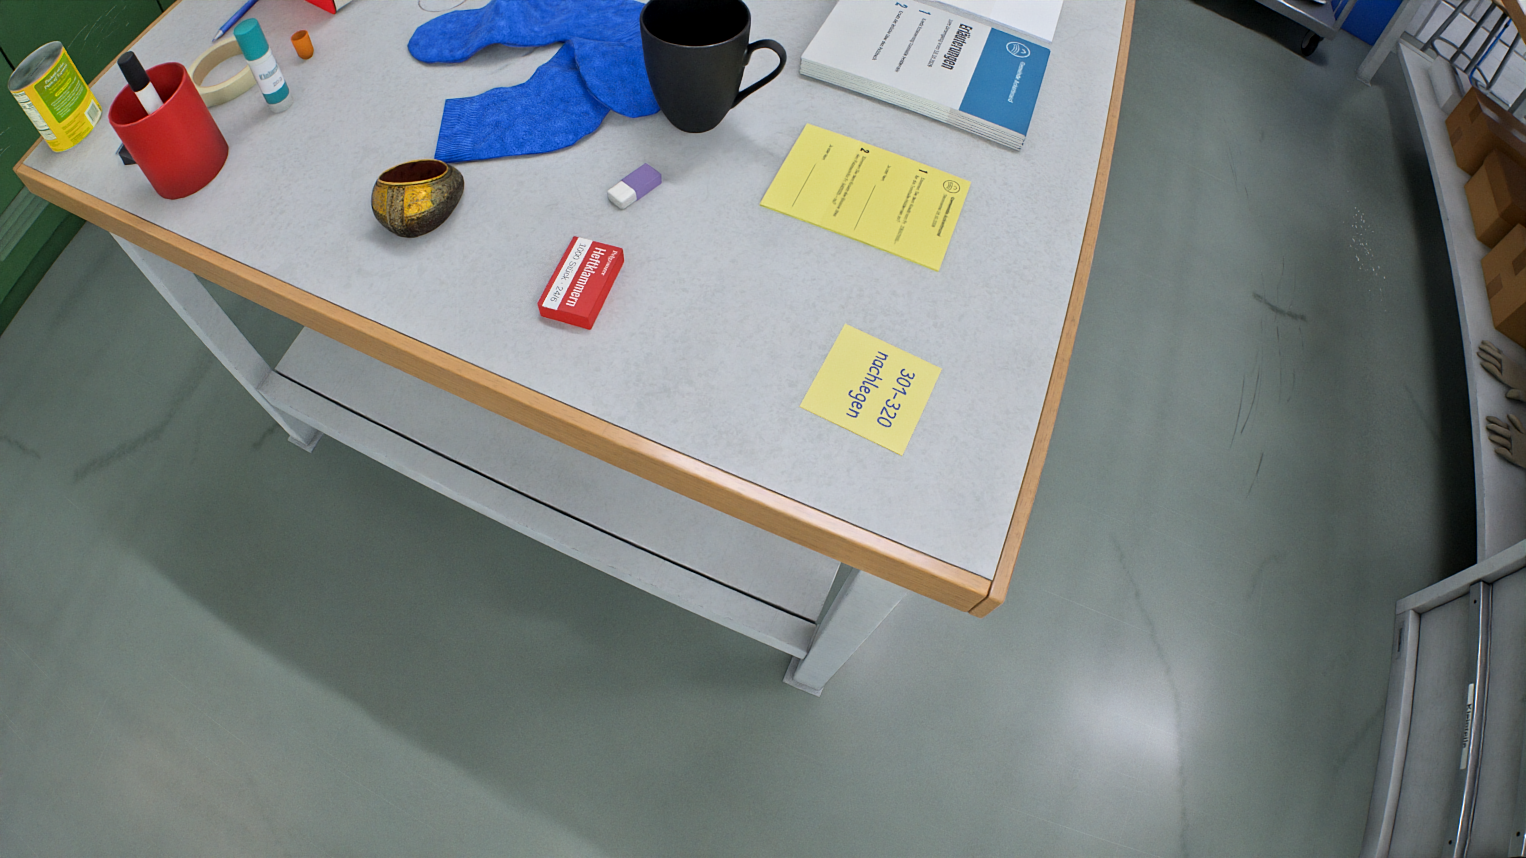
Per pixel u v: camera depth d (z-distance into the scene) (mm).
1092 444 1386
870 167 639
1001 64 688
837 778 1125
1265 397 1454
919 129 666
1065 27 759
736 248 597
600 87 639
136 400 1337
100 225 644
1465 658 1024
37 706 1056
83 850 959
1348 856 1052
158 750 1058
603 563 1041
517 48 698
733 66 575
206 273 608
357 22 721
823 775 1126
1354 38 2172
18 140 1228
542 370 545
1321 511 1346
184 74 545
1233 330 1523
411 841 1046
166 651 1133
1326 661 1214
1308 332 1538
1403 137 1933
